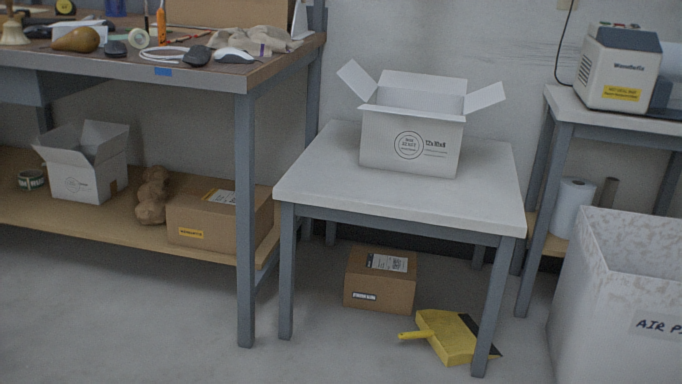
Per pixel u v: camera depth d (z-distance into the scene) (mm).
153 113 2430
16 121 2603
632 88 1631
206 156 2463
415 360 1791
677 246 1767
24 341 1736
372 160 1777
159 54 1527
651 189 2110
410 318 1993
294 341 1835
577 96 1869
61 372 1628
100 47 1559
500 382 1724
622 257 1822
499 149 2044
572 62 1985
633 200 2142
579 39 1949
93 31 1462
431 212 1517
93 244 2296
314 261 2300
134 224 2019
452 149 1706
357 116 2240
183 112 2397
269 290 2089
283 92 2264
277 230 2055
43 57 1458
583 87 1757
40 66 1471
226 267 2212
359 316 1983
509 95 2080
